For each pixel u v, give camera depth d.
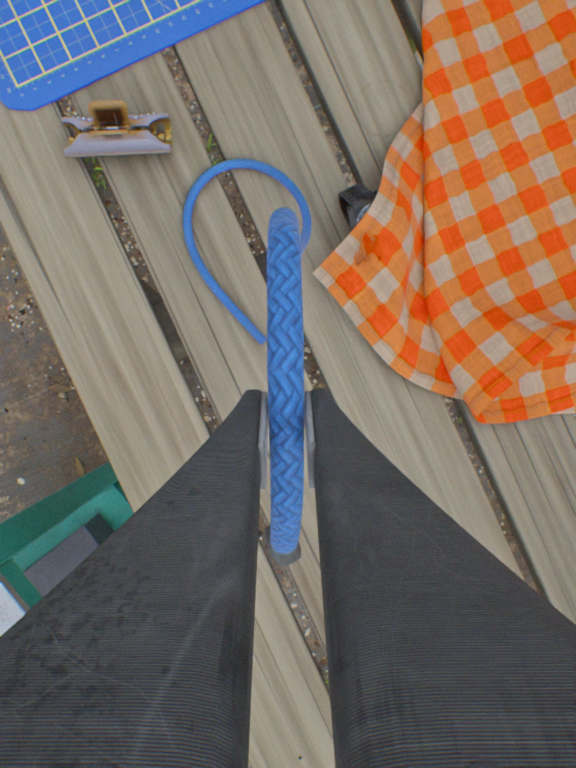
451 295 0.509
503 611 0.069
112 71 0.507
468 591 0.072
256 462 0.102
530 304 0.519
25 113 0.508
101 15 0.506
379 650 0.065
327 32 0.515
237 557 0.079
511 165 0.519
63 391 1.257
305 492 0.522
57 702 0.059
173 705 0.059
